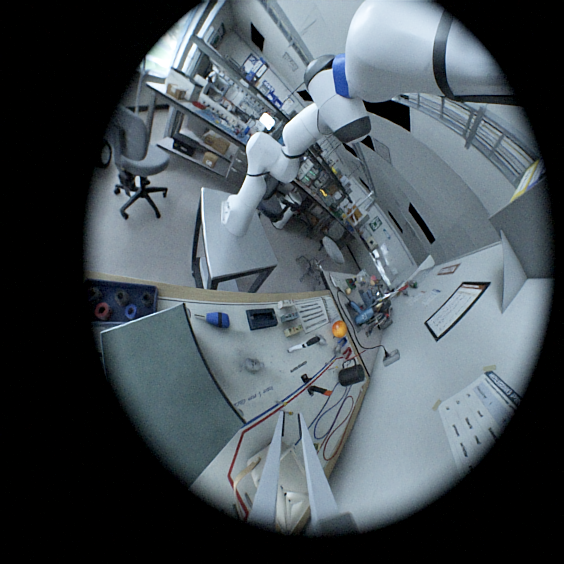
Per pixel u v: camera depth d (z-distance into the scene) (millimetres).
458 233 1150
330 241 2047
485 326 136
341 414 258
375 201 6592
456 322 308
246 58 1161
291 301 436
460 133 287
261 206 1162
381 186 4076
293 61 1263
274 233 2154
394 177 2631
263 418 135
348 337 619
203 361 69
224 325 197
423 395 187
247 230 569
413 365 373
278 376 242
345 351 511
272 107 1097
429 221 2066
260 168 374
